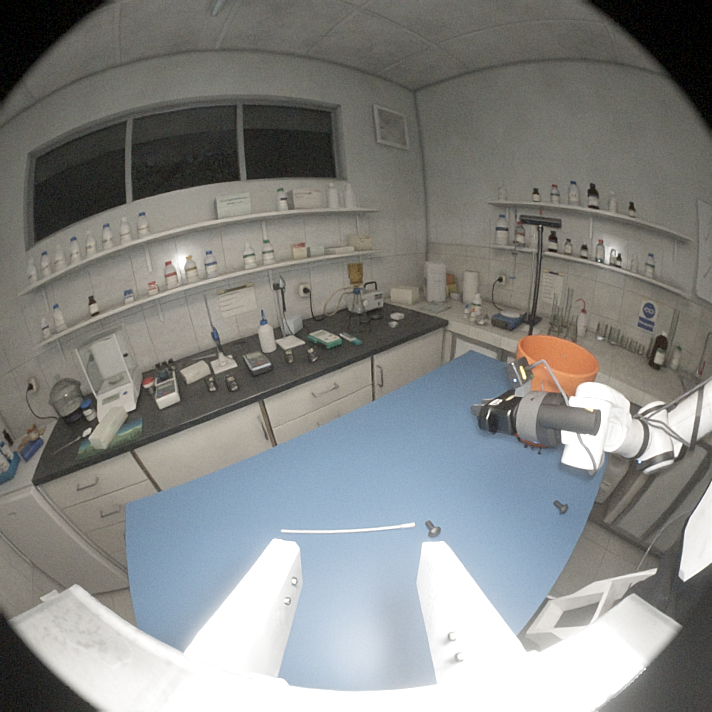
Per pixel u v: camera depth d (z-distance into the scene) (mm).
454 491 568
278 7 402
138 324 1081
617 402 240
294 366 1086
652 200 528
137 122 1048
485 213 1547
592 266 1053
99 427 647
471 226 1685
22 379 653
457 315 1524
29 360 678
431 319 1483
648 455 234
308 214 1380
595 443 236
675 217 428
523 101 871
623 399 241
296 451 749
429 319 1485
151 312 1108
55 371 811
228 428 903
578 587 590
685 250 443
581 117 633
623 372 753
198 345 1319
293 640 279
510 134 1096
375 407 916
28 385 667
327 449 750
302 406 1073
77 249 687
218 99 876
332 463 699
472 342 1376
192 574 381
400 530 496
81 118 412
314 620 321
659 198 477
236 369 1103
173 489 599
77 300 825
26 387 679
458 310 1615
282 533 505
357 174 1505
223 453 919
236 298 1366
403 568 412
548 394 337
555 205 989
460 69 985
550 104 741
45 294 680
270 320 1532
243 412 922
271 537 494
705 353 438
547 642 201
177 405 867
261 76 885
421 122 1570
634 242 751
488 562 382
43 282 577
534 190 1097
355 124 1341
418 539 468
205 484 628
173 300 1162
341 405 1200
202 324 1299
